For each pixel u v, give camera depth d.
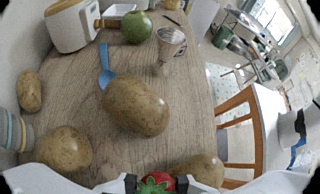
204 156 0.113
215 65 1.593
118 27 0.272
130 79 0.124
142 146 0.156
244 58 2.057
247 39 2.375
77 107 0.161
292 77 1.935
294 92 1.662
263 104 0.261
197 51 0.287
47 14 0.091
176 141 0.169
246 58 2.099
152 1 0.327
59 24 0.125
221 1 1.615
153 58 0.240
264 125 0.224
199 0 0.974
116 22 0.249
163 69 0.204
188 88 0.220
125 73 0.209
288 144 0.163
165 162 0.150
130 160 0.143
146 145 0.158
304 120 0.103
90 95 0.176
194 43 0.304
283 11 0.831
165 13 0.381
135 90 0.113
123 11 0.295
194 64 0.258
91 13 0.165
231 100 0.415
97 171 0.123
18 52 0.082
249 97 0.314
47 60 0.187
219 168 0.094
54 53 0.201
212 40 1.887
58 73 0.179
